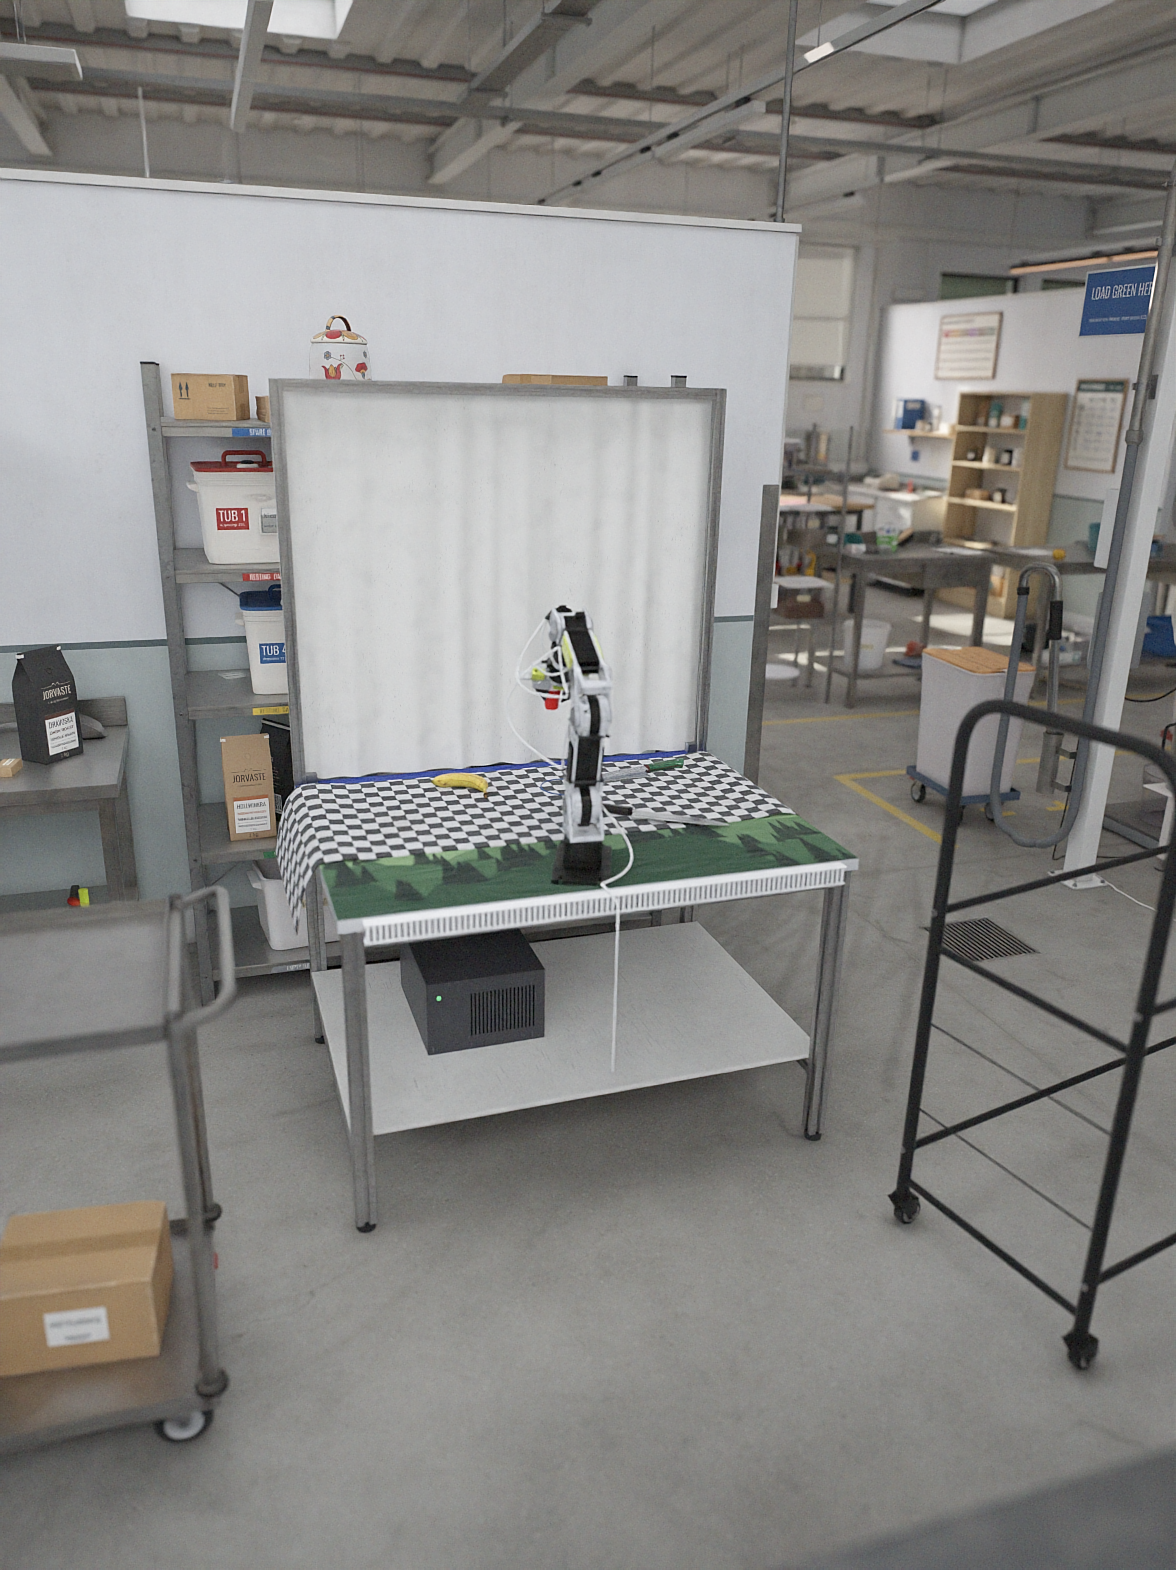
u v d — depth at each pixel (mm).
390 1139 2944
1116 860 2694
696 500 3272
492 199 10383
